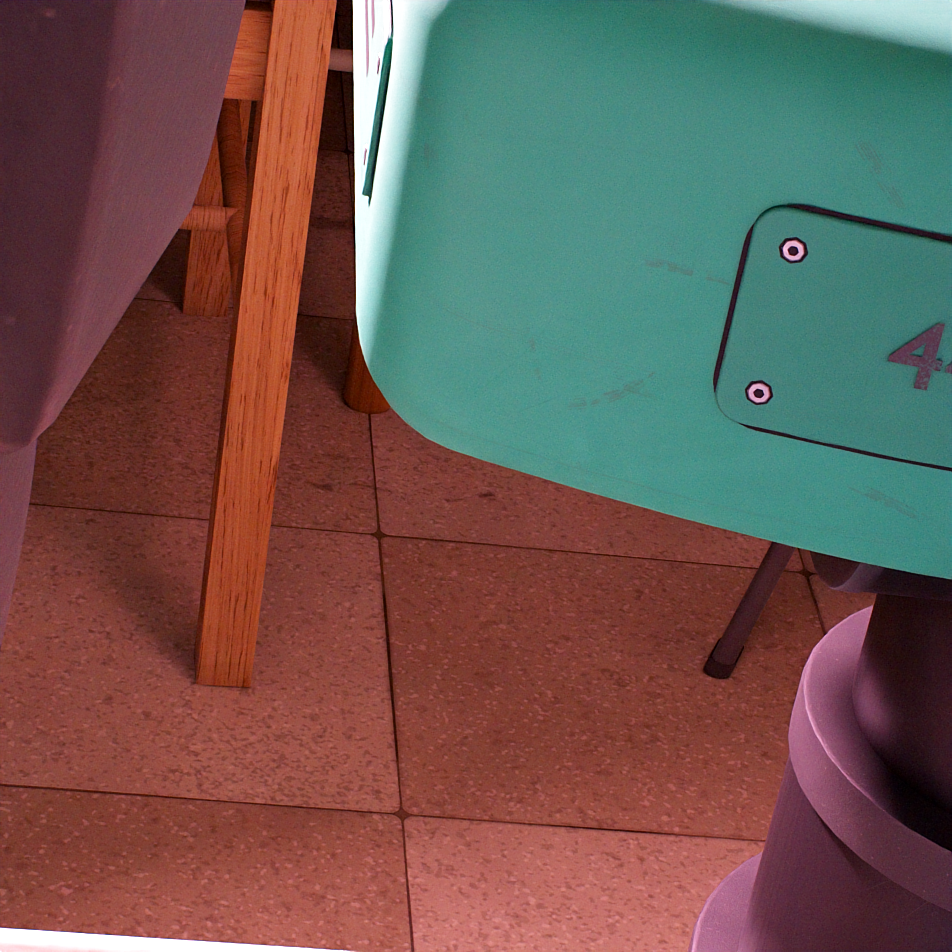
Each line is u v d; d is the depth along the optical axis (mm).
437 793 1701
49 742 1683
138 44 80
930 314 462
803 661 1886
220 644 1742
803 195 457
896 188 453
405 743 1738
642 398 482
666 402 481
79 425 1994
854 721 677
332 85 2563
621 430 486
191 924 1565
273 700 1754
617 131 460
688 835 1705
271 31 1564
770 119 452
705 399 479
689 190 461
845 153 452
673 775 1754
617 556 1960
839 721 676
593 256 472
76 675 1744
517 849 1667
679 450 485
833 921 674
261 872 1613
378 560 1908
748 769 1772
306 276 2240
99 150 79
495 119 466
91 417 2006
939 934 653
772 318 468
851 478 482
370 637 1829
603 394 484
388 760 1721
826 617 1936
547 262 475
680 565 1963
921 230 457
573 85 459
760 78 451
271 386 1665
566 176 467
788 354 470
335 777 1698
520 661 1833
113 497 1922
